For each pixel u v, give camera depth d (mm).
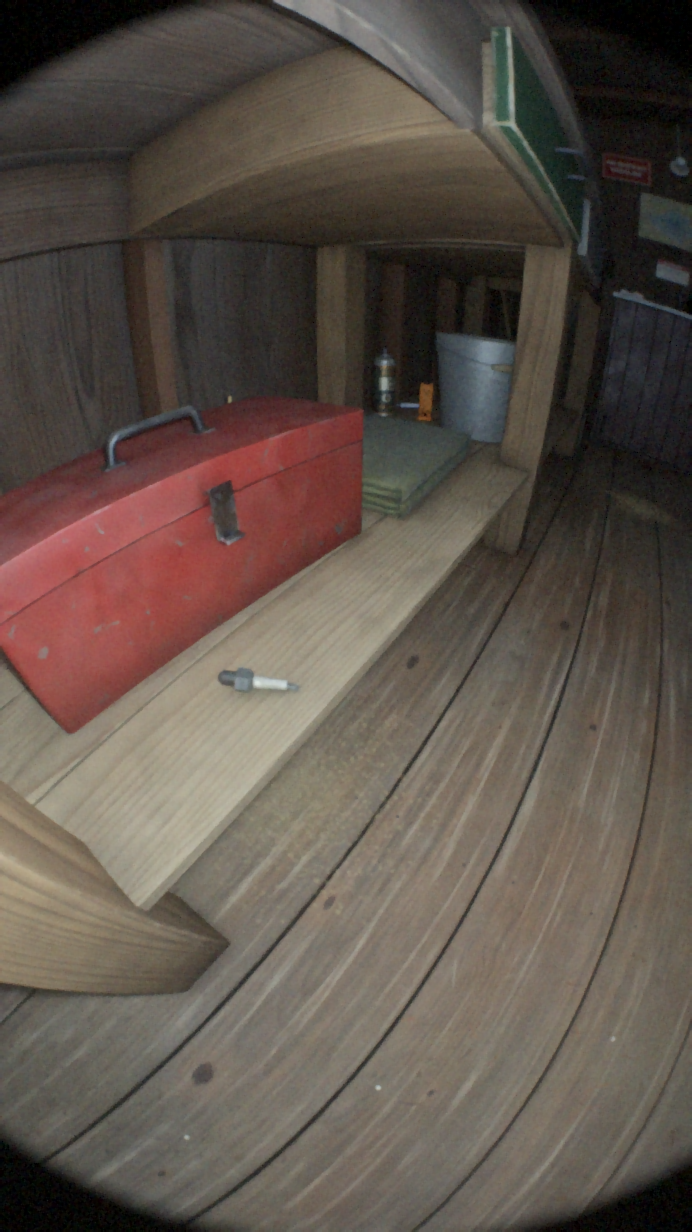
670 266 1267
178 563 340
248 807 479
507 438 778
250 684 342
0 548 221
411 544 545
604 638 726
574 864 412
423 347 1505
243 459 348
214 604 398
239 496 365
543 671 663
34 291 377
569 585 855
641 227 1206
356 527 550
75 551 251
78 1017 226
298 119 188
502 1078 215
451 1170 122
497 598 812
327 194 337
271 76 147
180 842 245
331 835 456
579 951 323
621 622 763
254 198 327
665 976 269
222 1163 118
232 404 498
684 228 1050
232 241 629
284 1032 267
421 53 69
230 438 367
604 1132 122
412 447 694
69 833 214
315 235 573
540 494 1233
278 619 428
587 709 599
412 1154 146
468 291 1361
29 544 222
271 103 177
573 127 202
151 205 319
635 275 1435
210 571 376
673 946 297
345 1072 233
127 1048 215
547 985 298
